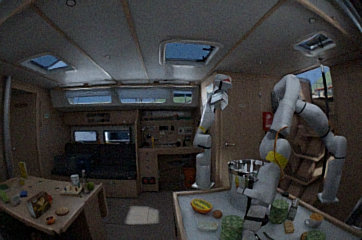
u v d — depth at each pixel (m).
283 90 0.502
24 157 1.667
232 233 0.375
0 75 0.975
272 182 0.340
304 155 1.448
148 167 2.457
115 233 1.354
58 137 2.434
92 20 0.704
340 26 0.399
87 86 2.088
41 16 0.504
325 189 0.449
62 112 2.593
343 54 0.734
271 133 0.434
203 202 0.623
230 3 0.616
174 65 1.559
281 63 1.345
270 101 1.838
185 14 0.740
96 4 0.577
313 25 0.590
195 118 2.883
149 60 1.424
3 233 0.343
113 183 2.201
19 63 0.920
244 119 1.789
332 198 0.397
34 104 1.781
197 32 0.934
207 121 0.950
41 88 1.917
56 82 1.812
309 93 1.934
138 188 2.388
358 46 0.422
